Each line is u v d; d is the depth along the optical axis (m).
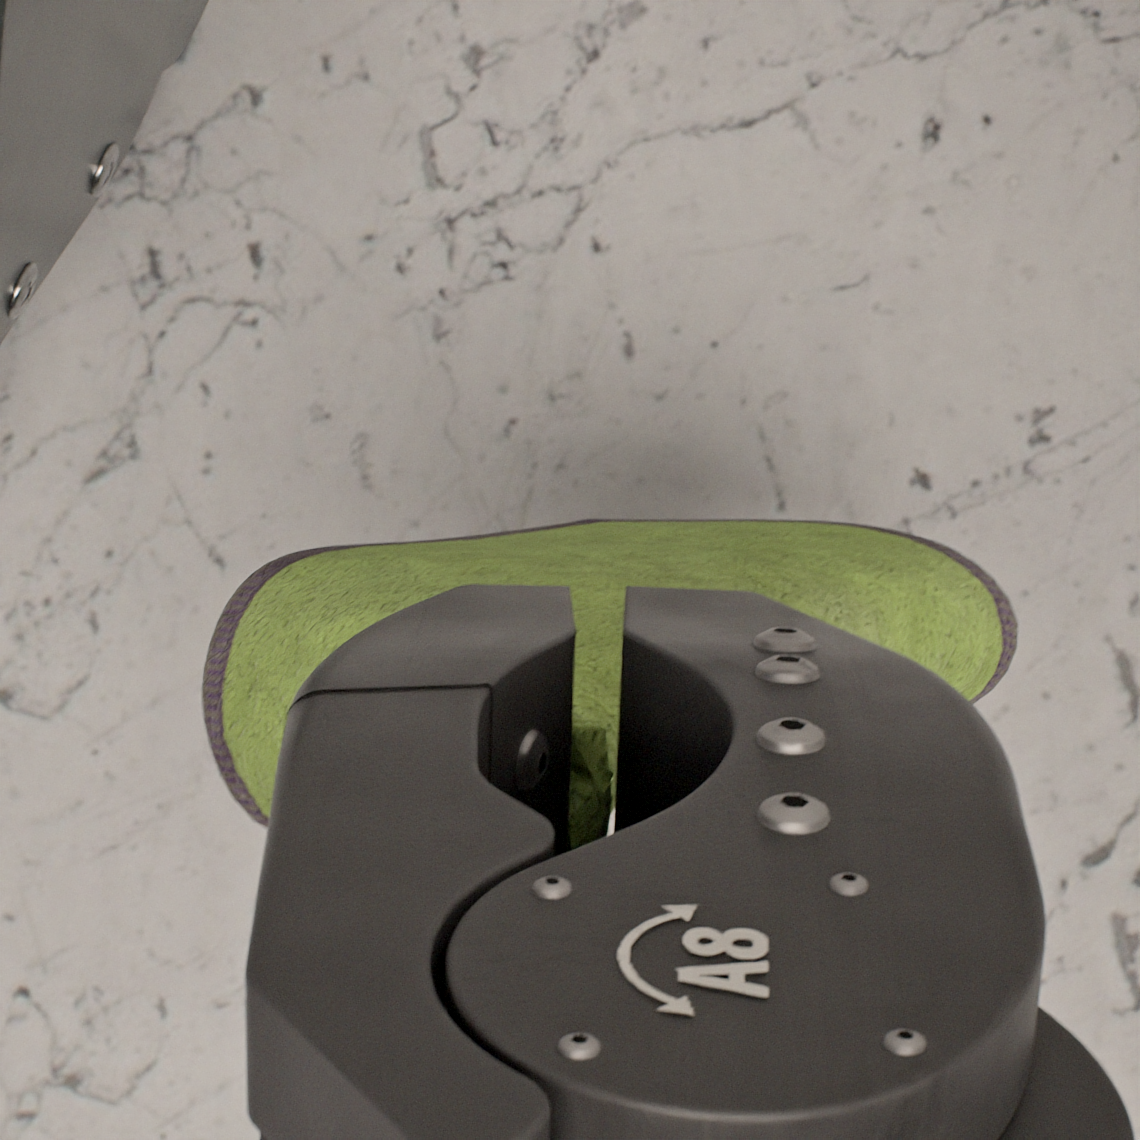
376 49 0.537
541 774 0.298
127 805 0.545
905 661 0.294
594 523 0.480
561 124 0.538
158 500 0.542
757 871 0.248
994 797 0.261
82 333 0.541
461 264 0.539
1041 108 0.536
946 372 0.539
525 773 0.295
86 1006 0.547
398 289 0.540
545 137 0.538
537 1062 0.222
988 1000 0.231
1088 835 0.543
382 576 0.395
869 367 0.539
